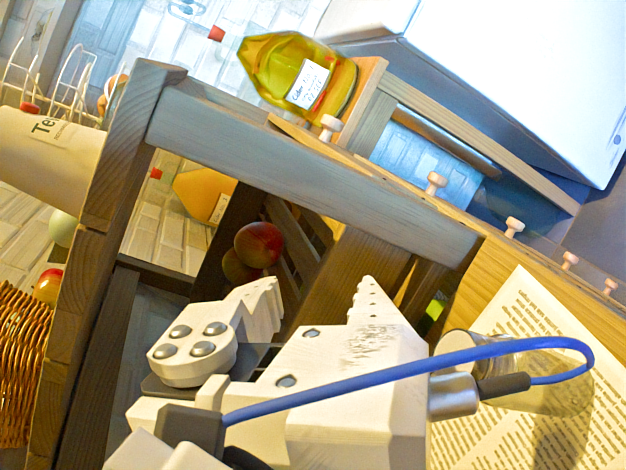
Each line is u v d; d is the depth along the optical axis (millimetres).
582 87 907
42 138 260
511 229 694
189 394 92
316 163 267
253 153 254
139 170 379
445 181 609
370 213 292
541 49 840
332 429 70
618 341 197
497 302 282
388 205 293
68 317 259
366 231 297
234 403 83
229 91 1230
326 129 543
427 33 768
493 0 770
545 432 216
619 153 1022
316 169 269
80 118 569
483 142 988
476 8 769
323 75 830
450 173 1543
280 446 76
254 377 98
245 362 103
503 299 278
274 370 90
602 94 931
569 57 866
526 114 897
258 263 602
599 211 1097
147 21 1086
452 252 324
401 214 298
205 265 831
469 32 787
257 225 604
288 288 556
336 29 991
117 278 755
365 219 292
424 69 911
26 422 321
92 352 550
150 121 232
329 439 70
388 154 1447
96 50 1081
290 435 72
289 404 60
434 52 787
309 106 867
